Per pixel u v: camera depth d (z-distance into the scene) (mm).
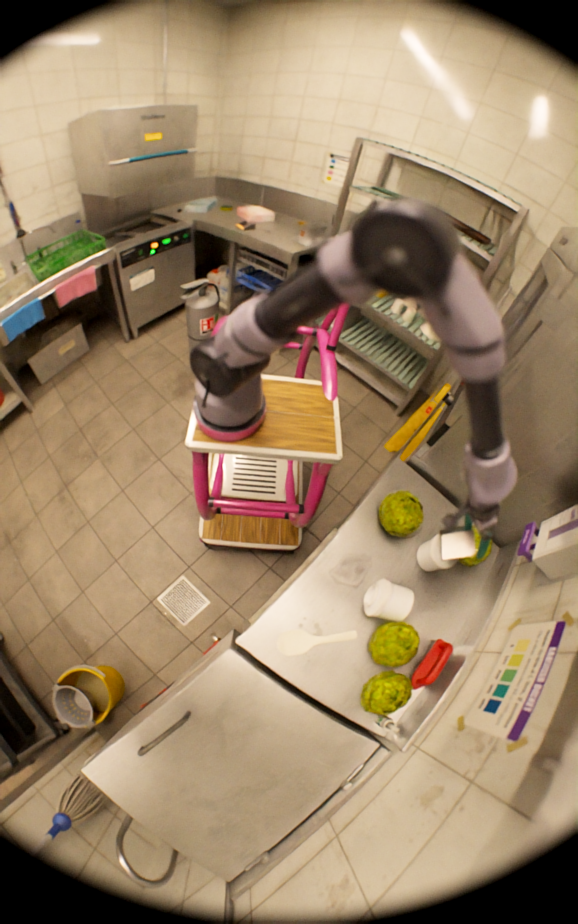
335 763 438
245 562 1535
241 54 885
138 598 1331
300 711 518
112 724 906
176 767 384
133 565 1415
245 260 1881
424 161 848
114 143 821
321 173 1537
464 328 259
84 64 527
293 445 753
